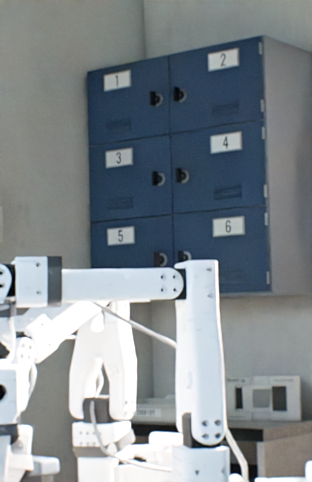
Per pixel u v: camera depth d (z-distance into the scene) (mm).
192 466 845
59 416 2807
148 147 2825
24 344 985
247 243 2630
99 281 843
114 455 1081
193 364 849
